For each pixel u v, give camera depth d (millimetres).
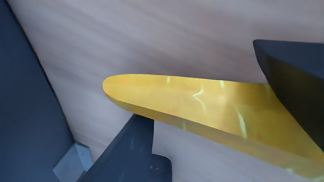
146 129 81
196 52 71
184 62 76
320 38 56
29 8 92
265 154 54
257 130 51
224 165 117
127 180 65
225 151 107
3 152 118
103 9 75
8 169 126
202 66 74
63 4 82
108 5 73
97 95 122
